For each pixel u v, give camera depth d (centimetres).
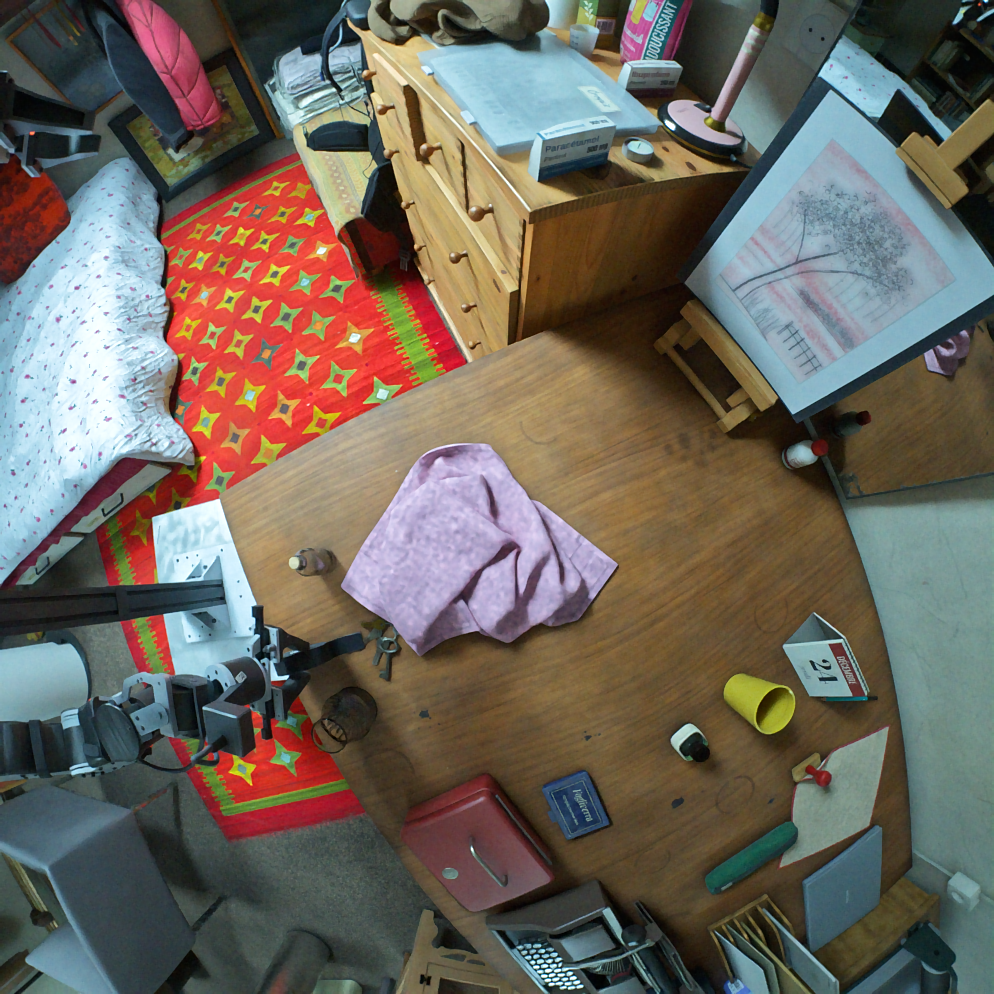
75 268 102.5
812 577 58.0
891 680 55.5
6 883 70.8
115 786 114.7
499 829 46.2
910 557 47.7
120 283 109.3
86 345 96.5
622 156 37.9
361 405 136.6
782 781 53.4
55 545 115.7
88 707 27.9
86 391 96.5
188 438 127.8
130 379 105.7
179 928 76.2
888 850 49.8
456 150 46.1
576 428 60.3
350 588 56.4
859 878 47.2
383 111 51.8
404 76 41.8
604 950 40.5
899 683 55.0
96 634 124.2
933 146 15.9
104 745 25.9
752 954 40.0
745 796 53.2
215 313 141.5
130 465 109.6
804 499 59.5
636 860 51.8
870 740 53.8
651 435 60.4
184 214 150.1
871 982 32.4
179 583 66.5
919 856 46.6
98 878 59.1
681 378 61.7
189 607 67.8
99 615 45.2
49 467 92.4
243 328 140.5
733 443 60.5
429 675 55.8
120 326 106.7
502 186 38.3
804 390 45.8
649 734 54.9
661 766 54.2
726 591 57.6
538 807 53.3
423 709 55.1
